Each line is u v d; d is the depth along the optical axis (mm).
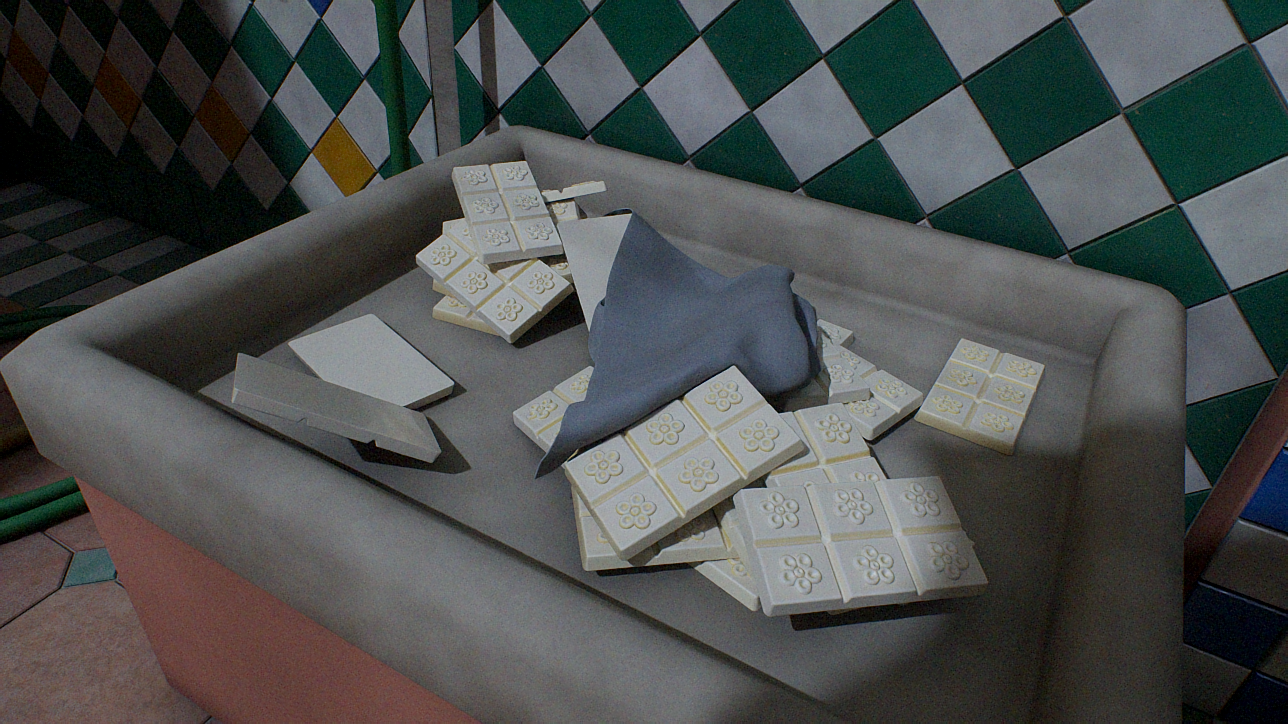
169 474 382
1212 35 485
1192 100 504
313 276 559
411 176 636
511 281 559
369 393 483
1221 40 484
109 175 1172
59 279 1062
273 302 536
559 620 303
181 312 481
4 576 673
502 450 462
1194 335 566
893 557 359
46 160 1241
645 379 446
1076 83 530
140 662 614
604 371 482
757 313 466
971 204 598
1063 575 384
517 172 613
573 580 388
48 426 432
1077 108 536
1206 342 564
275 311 540
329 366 503
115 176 1165
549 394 482
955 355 552
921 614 382
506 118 771
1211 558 566
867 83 594
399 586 324
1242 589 562
